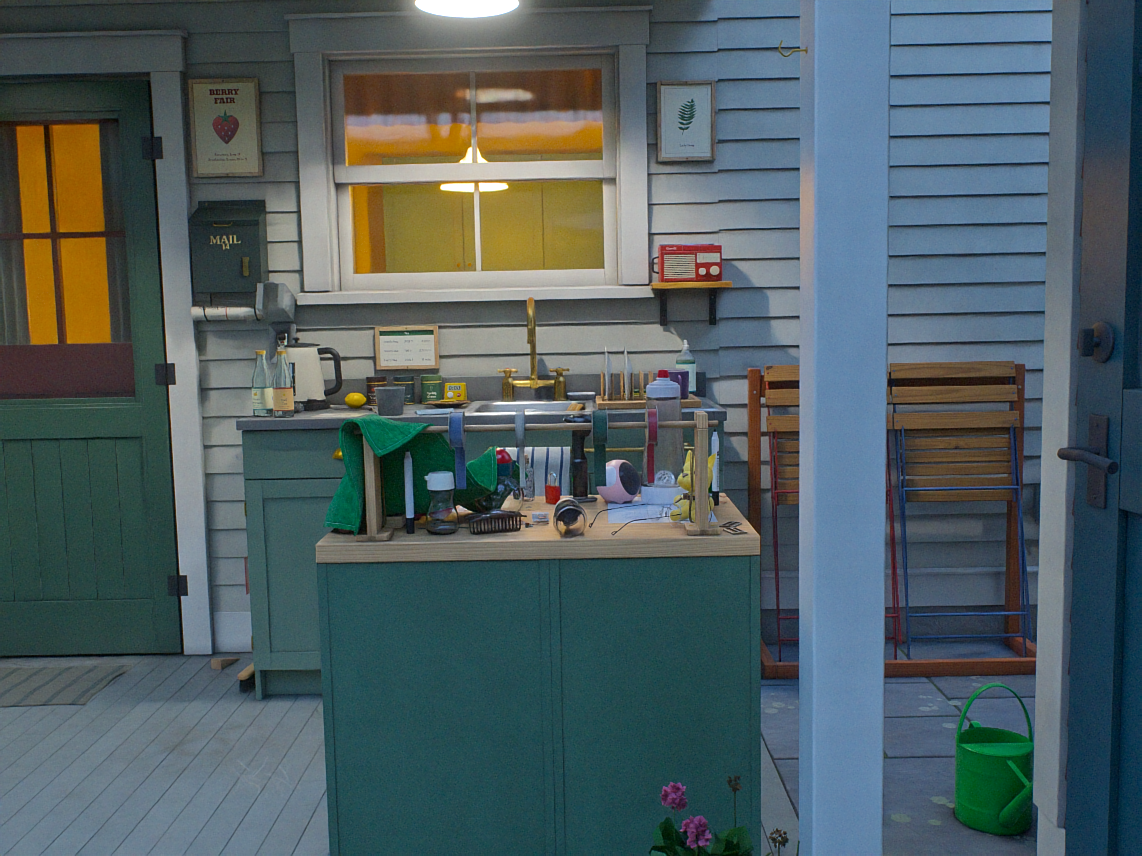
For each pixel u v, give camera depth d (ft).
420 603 6.516
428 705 6.580
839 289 5.768
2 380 13.268
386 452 6.351
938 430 12.217
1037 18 12.281
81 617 12.973
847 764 6.037
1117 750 4.892
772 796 8.936
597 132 23.409
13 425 12.743
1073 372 6.586
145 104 12.350
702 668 6.541
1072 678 5.180
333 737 6.600
